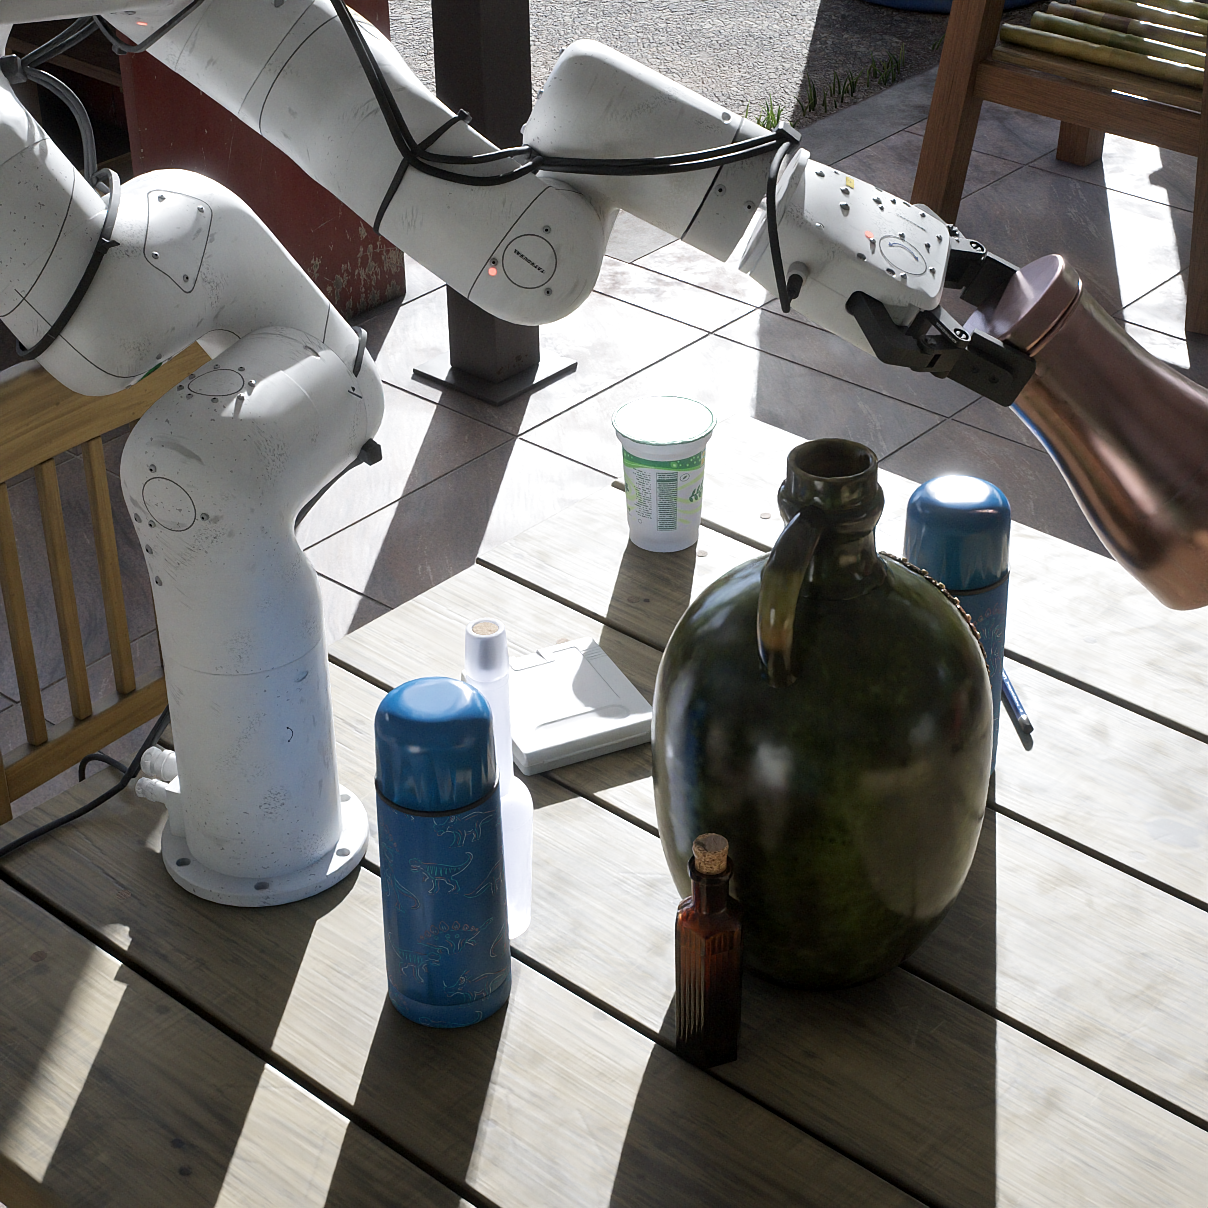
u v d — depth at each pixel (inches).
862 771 49.39
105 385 51.97
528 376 146.21
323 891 57.35
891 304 51.92
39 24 142.63
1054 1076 51.76
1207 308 149.46
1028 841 58.62
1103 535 54.76
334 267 151.22
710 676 50.31
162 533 52.29
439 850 50.65
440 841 50.54
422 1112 51.09
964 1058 52.26
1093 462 53.48
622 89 51.68
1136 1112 50.82
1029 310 52.15
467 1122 50.82
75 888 57.57
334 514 133.19
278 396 52.56
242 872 57.07
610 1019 53.45
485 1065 52.27
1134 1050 52.41
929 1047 52.57
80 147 166.57
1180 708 63.25
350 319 154.00
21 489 136.03
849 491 48.91
